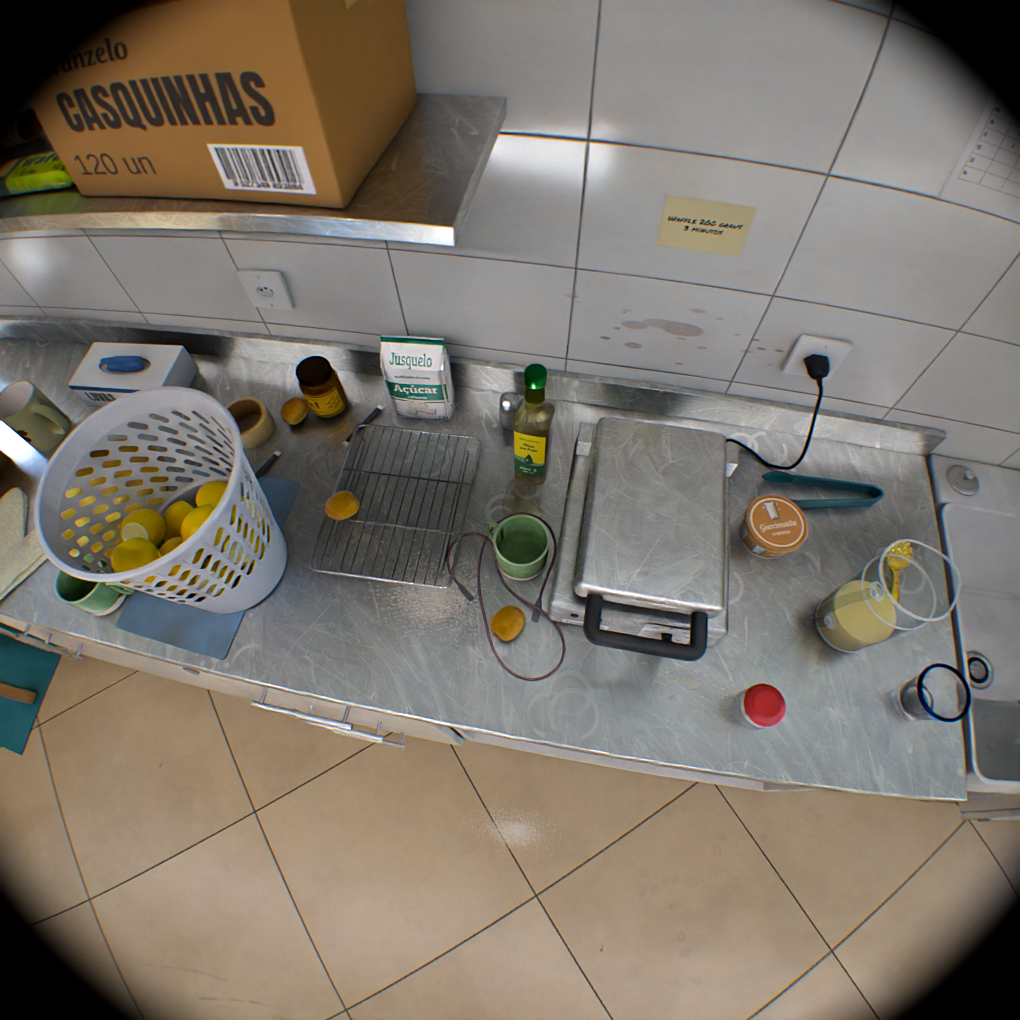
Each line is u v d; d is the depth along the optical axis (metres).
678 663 0.857
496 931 1.409
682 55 0.548
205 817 1.538
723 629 0.781
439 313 0.970
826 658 0.855
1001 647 1.152
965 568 1.148
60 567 0.617
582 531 0.781
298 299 0.997
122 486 0.800
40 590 0.922
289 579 0.929
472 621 0.892
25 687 1.701
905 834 1.481
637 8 0.515
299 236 0.867
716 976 1.340
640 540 0.763
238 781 1.588
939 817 1.495
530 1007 1.319
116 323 1.129
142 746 1.629
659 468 0.816
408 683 0.849
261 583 0.869
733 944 1.376
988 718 1.082
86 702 1.689
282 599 0.913
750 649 0.865
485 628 0.887
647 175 0.683
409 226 0.508
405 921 1.421
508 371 1.046
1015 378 0.825
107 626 0.892
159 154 0.493
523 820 1.540
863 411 0.980
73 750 1.616
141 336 1.143
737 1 0.487
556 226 0.777
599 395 1.059
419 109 0.608
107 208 0.542
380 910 1.433
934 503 0.998
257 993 1.324
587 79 0.592
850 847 1.475
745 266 0.773
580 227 0.771
